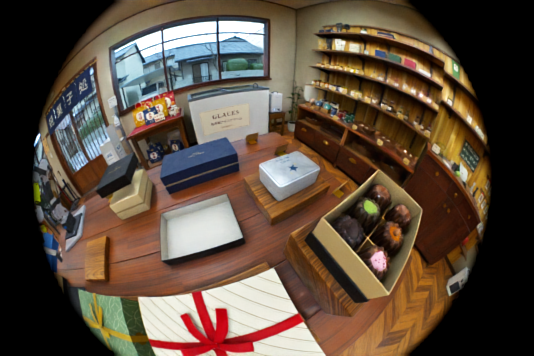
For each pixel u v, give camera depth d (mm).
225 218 332
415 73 458
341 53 1085
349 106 1516
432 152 511
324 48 1270
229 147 447
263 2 964
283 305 99
